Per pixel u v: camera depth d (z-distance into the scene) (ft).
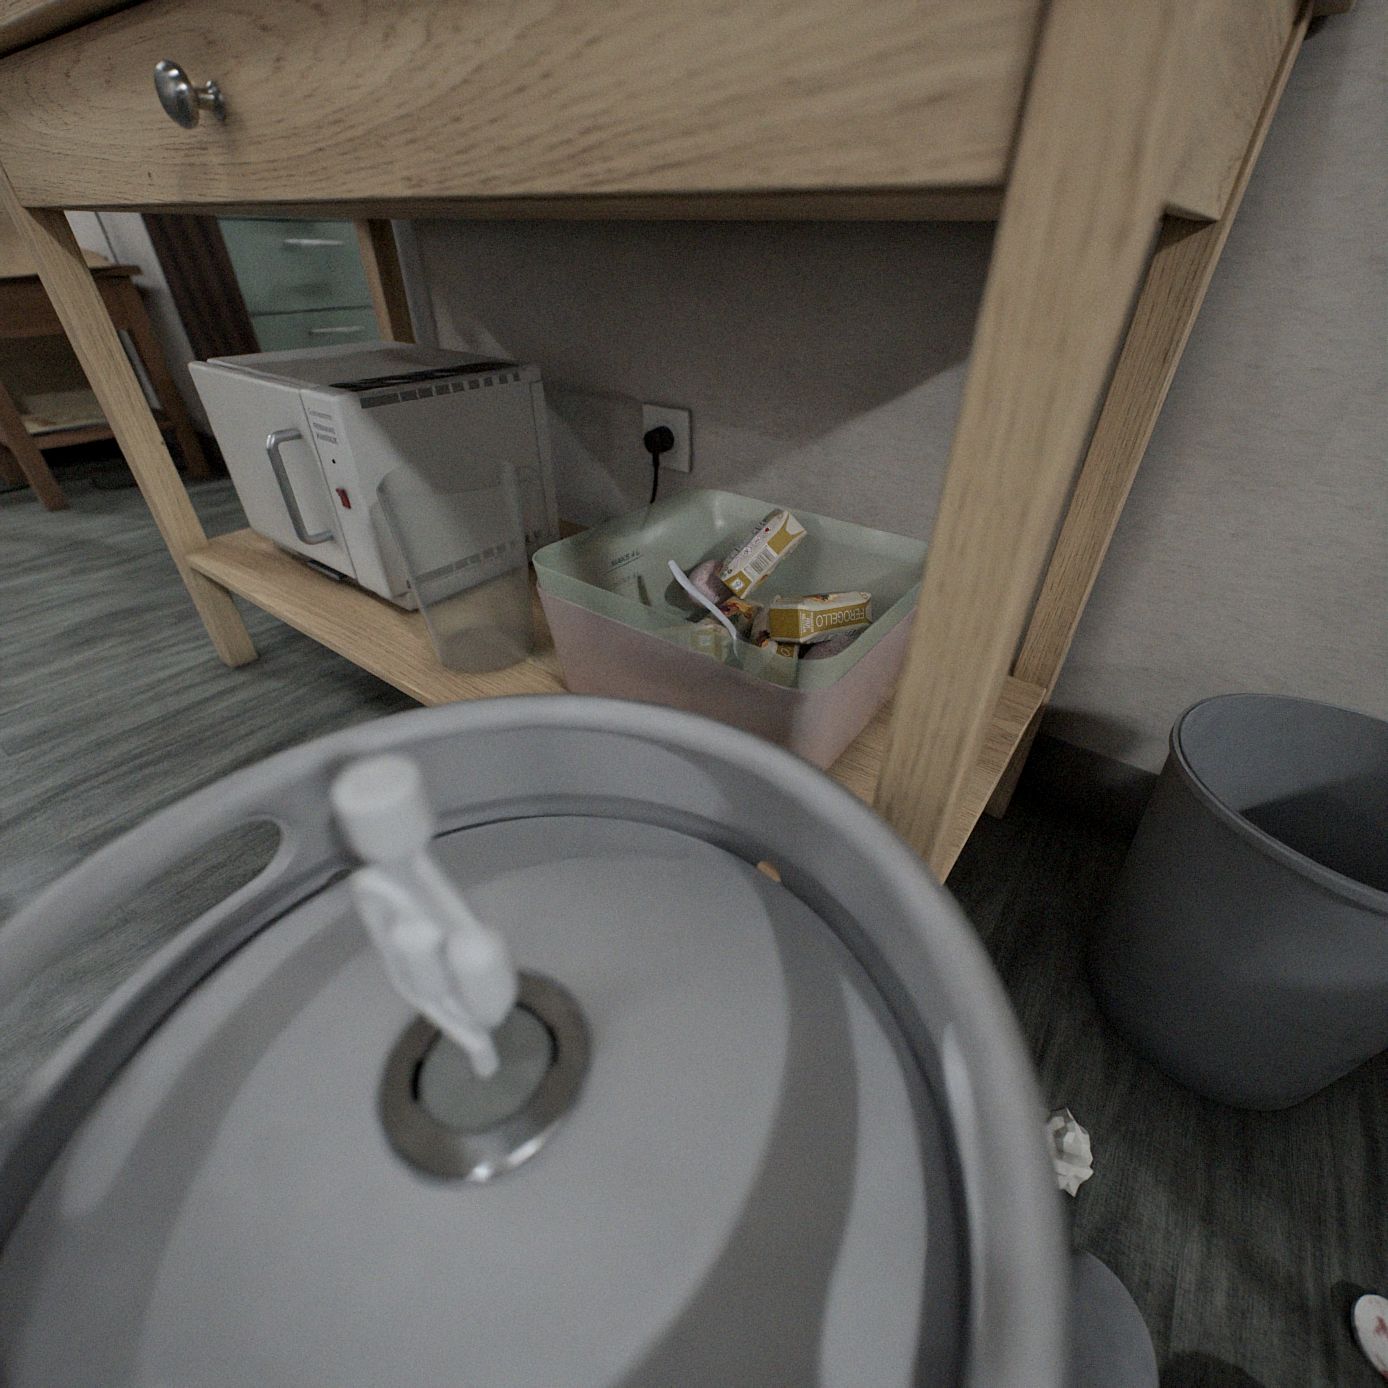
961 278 2.122
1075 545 2.078
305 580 2.979
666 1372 0.648
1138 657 2.320
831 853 1.178
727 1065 0.874
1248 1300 1.490
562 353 3.252
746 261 2.508
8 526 5.196
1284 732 1.895
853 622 2.033
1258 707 1.873
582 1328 0.658
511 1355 0.639
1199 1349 1.423
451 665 2.413
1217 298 1.793
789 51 0.786
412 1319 0.653
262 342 6.187
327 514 2.590
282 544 3.184
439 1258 0.686
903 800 1.190
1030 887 2.432
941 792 1.131
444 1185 0.726
